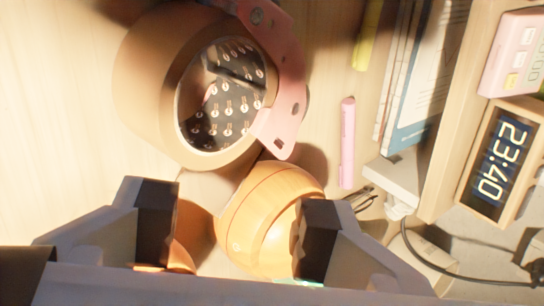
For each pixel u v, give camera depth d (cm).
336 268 12.0
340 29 43.9
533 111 44.3
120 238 10.9
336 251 11.9
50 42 27.6
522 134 44.9
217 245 46.1
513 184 46.7
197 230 43.2
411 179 55.6
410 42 47.9
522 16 39.8
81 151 32.0
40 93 28.5
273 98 33.5
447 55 53.0
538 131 43.8
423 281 10.4
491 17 39.8
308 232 11.8
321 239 12.0
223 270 48.5
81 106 30.6
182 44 26.0
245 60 32.6
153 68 26.4
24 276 7.2
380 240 71.4
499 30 40.9
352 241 11.4
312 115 46.9
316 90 45.6
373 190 59.6
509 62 41.9
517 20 39.7
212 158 31.2
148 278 7.9
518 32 40.4
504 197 47.8
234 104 34.2
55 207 32.5
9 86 27.1
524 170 45.6
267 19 29.3
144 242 11.6
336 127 50.5
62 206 32.9
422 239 73.0
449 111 45.3
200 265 45.7
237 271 50.3
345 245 11.6
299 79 34.2
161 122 26.8
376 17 44.3
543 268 63.4
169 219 11.4
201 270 46.2
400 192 54.5
